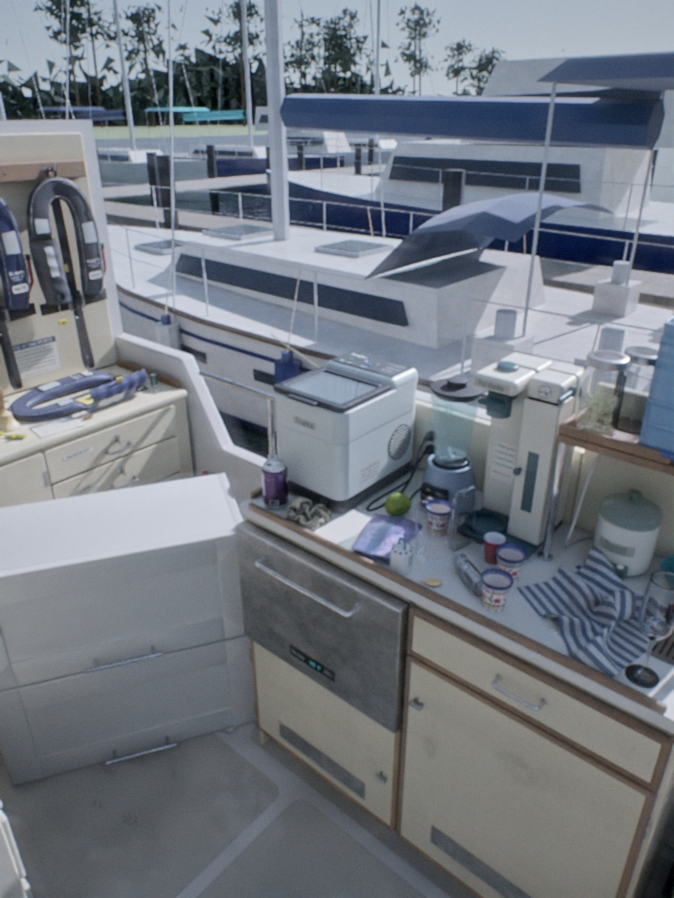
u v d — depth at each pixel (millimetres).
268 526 1698
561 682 1256
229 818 1927
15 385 2521
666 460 1272
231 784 2025
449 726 1495
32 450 2177
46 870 1795
